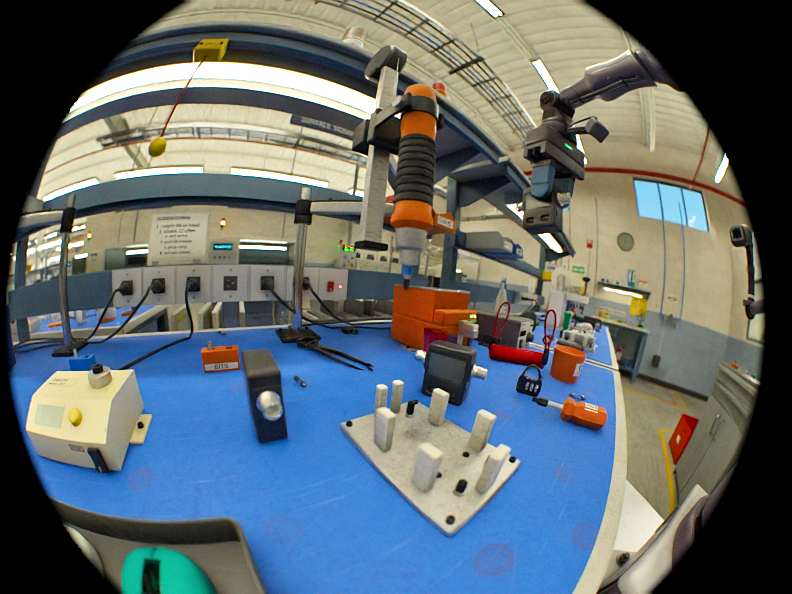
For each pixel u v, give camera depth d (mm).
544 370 407
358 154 3170
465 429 224
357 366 381
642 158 1463
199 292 407
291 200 512
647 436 946
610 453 142
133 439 103
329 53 225
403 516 118
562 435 195
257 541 79
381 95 192
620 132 1513
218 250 2232
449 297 470
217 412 196
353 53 242
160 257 362
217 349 285
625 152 1737
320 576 67
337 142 4616
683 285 1390
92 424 60
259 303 2716
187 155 3693
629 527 105
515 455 176
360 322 749
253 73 224
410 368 392
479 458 168
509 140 3517
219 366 284
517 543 84
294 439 186
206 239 429
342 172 6454
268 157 4975
